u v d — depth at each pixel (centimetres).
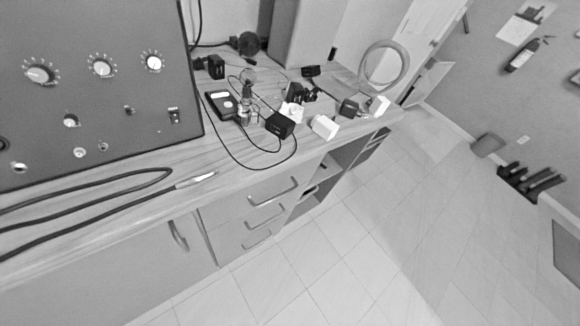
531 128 207.1
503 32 199.6
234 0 59.9
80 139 22.7
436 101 281.9
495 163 243.9
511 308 116.1
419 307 105.3
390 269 116.9
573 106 175.9
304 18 51.2
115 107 23.4
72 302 33.2
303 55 61.8
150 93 25.0
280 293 96.1
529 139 211.4
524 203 200.3
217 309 85.7
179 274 58.9
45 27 16.2
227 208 42.8
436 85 274.5
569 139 185.0
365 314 97.7
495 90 222.9
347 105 49.1
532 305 120.6
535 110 199.8
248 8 64.2
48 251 19.6
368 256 119.5
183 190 28.4
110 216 23.6
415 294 109.8
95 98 21.6
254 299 91.8
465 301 113.1
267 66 61.2
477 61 227.4
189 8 54.6
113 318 54.4
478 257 137.5
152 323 76.7
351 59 119.9
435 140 239.3
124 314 57.7
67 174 23.8
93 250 22.5
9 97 17.1
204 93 42.5
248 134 39.2
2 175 19.6
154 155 31.0
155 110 26.6
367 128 51.3
